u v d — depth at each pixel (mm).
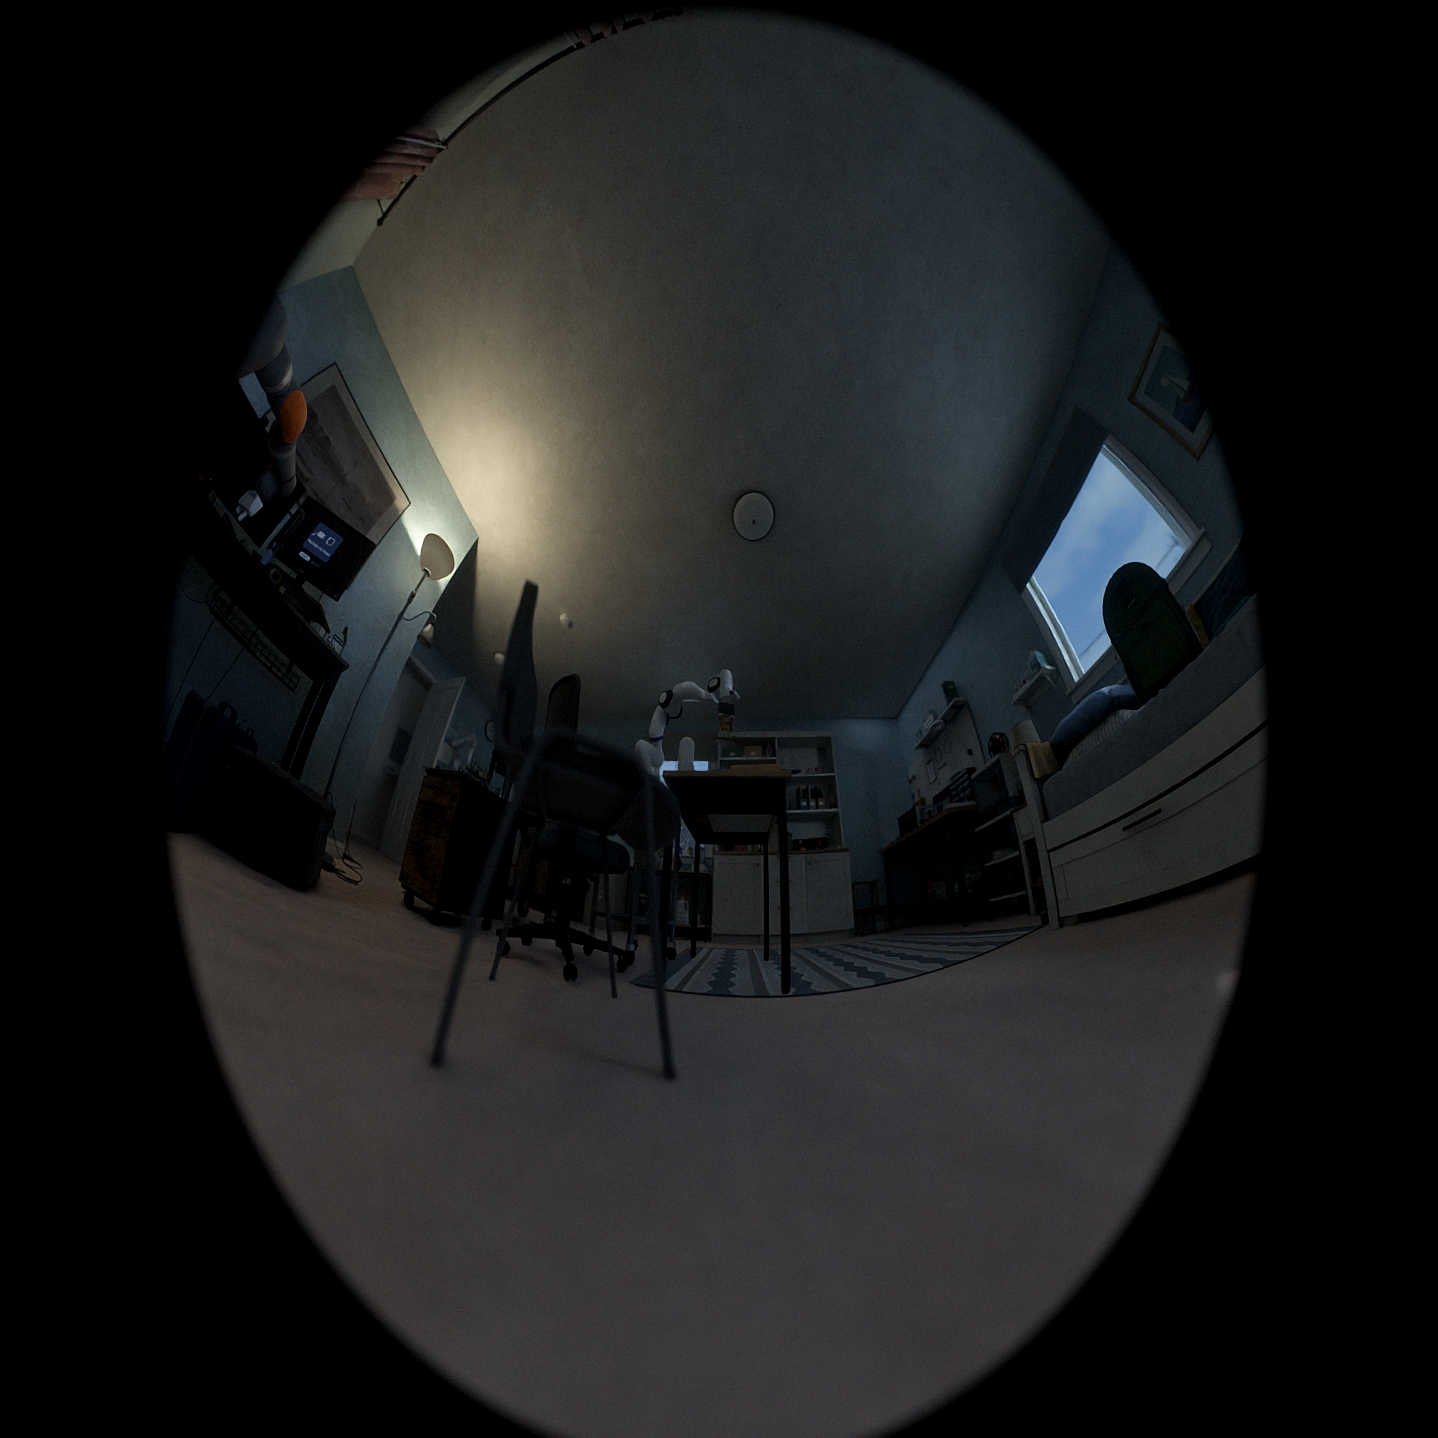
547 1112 232
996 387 858
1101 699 600
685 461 1690
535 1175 139
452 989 255
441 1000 358
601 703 4028
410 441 1022
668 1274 85
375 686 1102
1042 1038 208
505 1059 300
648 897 494
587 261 716
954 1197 92
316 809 359
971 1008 439
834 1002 776
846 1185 156
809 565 2274
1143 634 318
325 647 535
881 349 994
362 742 1011
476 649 3068
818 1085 354
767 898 1824
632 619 2837
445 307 606
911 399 1152
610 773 550
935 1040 380
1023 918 1095
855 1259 81
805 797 3415
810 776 3458
